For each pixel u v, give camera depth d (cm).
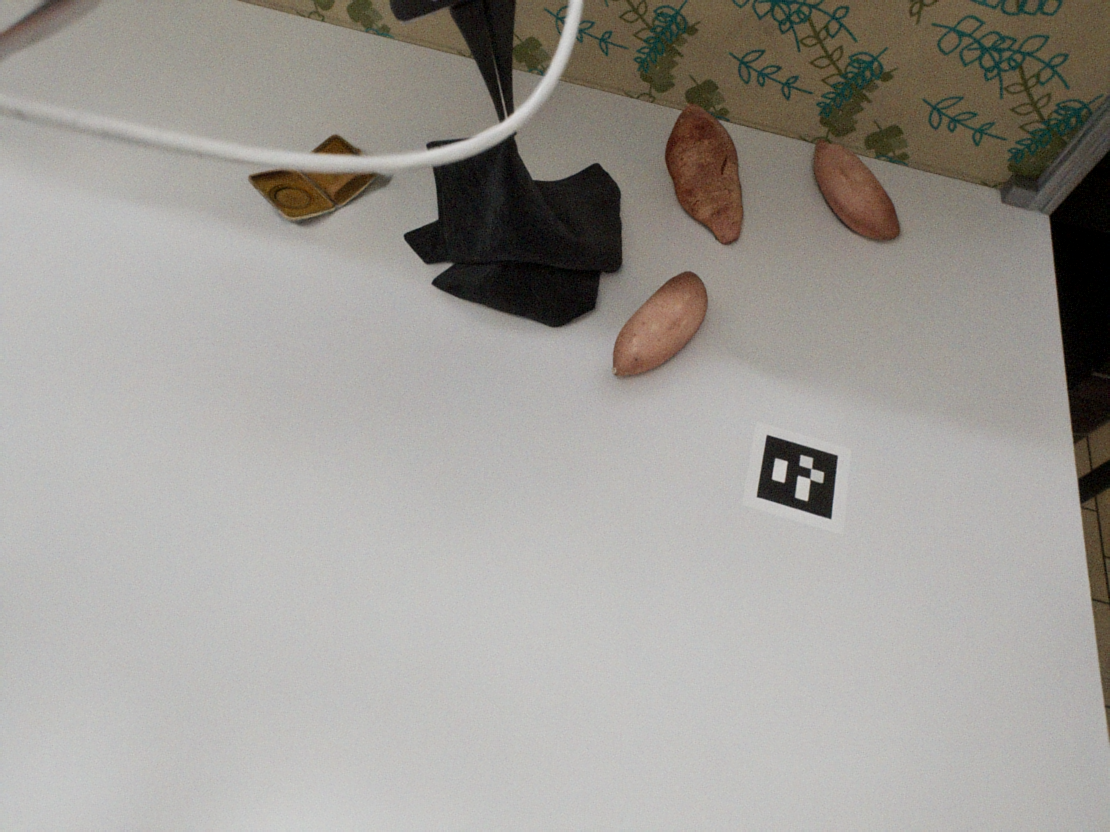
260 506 64.2
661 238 84.6
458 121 92.5
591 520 65.9
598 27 91.0
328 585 61.1
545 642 60.0
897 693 60.0
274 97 92.3
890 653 61.7
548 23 92.4
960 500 69.8
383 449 67.9
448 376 72.6
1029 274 86.1
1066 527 69.1
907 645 62.1
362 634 59.2
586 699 58.0
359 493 65.5
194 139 25.7
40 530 61.6
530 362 74.2
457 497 66.0
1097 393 128.1
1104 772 58.2
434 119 92.4
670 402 73.0
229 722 55.1
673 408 72.7
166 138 25.1
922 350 78.9
